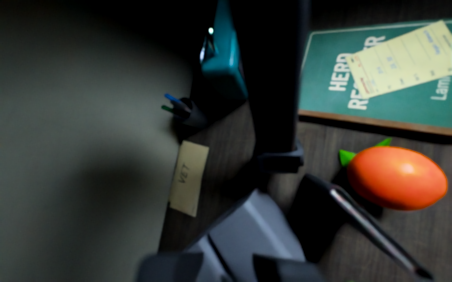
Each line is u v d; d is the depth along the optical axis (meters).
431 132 0.219
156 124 0.362
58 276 0.231
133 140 0.312
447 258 0.212
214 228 0.210
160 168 0.399
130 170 0.317
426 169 0.164
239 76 0.266
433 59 0.228
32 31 0.171
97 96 0.240
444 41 0.225
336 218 0.270
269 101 0.126
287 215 0.305
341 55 0.282
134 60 0.287
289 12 0.080
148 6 0.295
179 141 0.456
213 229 0.211
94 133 0.245
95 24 0.223
